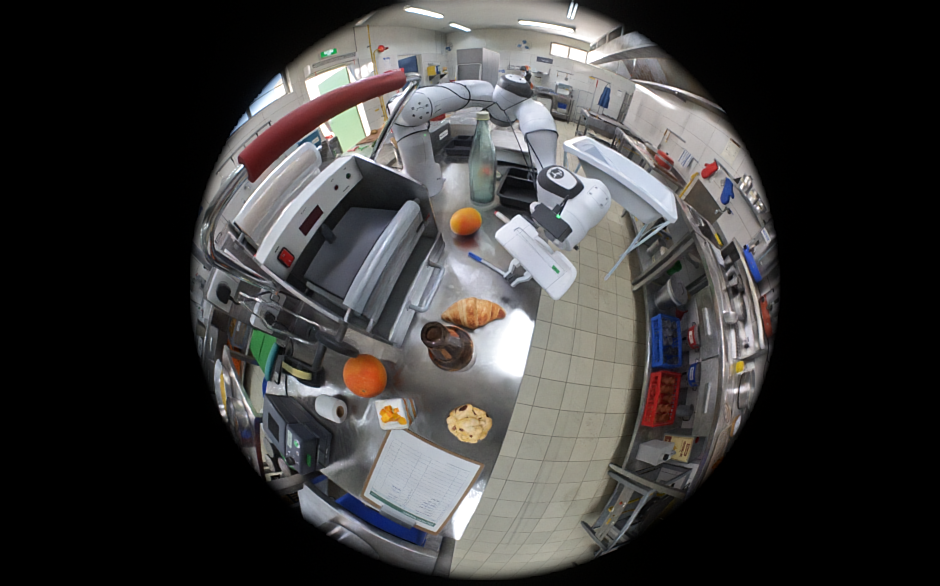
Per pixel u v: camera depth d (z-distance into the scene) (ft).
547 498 2.235
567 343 4.046
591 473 2.457
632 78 4.116
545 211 0.965
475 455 0.961
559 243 1.239
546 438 3.063
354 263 1.005
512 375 1.239
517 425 3.239
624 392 3.393
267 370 0.869
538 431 3.154
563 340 4.080
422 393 1.164
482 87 1.215
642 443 2.154
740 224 1.347
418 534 0.592
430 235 1.569
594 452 2.753
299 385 1.040
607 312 4.378
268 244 0.553
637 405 3.174
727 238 1.985
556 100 11.554
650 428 2.333
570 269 1.128
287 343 1.197
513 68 9.162
